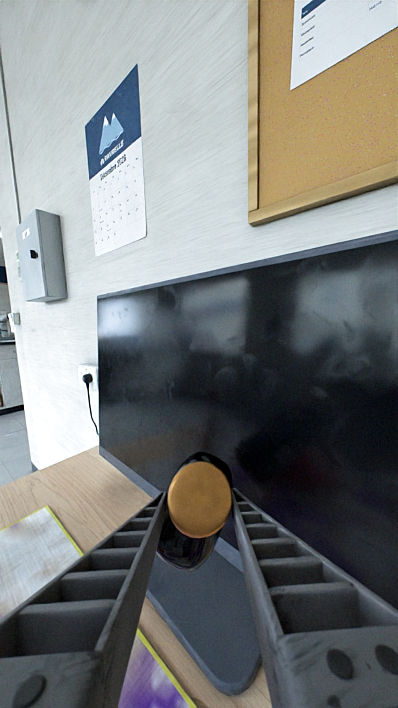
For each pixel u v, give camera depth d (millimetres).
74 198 876
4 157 1334
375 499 165
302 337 194
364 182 320
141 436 367
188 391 290
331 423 182
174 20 506
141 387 361
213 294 256
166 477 328
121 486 512
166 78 538
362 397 168
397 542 158
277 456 214
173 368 307
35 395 1499
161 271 624
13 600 301
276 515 217
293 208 381
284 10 361
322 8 331
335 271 176
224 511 107
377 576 166
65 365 1124
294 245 406
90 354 944
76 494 491
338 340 176
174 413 310
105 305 430
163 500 119
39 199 1087
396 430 156
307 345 192
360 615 59
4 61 1161
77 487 512
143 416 361
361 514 171
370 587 169
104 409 452
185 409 295
